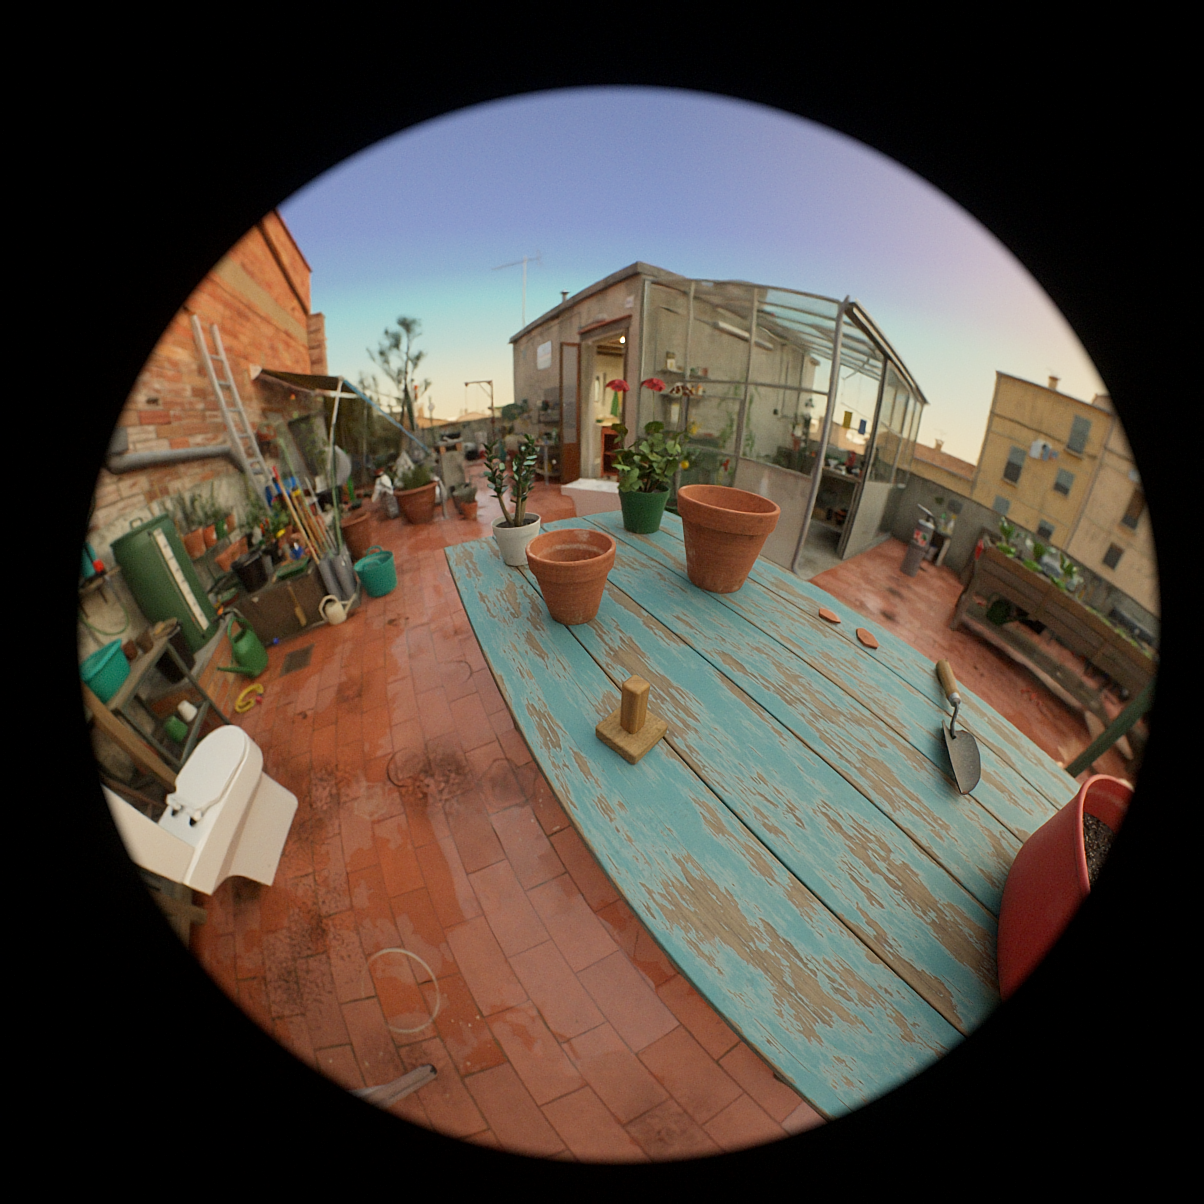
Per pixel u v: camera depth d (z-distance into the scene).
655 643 0.513
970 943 0.113
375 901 0.614
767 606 0.612
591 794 0.313
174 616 0.741
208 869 0.293
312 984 0.322
